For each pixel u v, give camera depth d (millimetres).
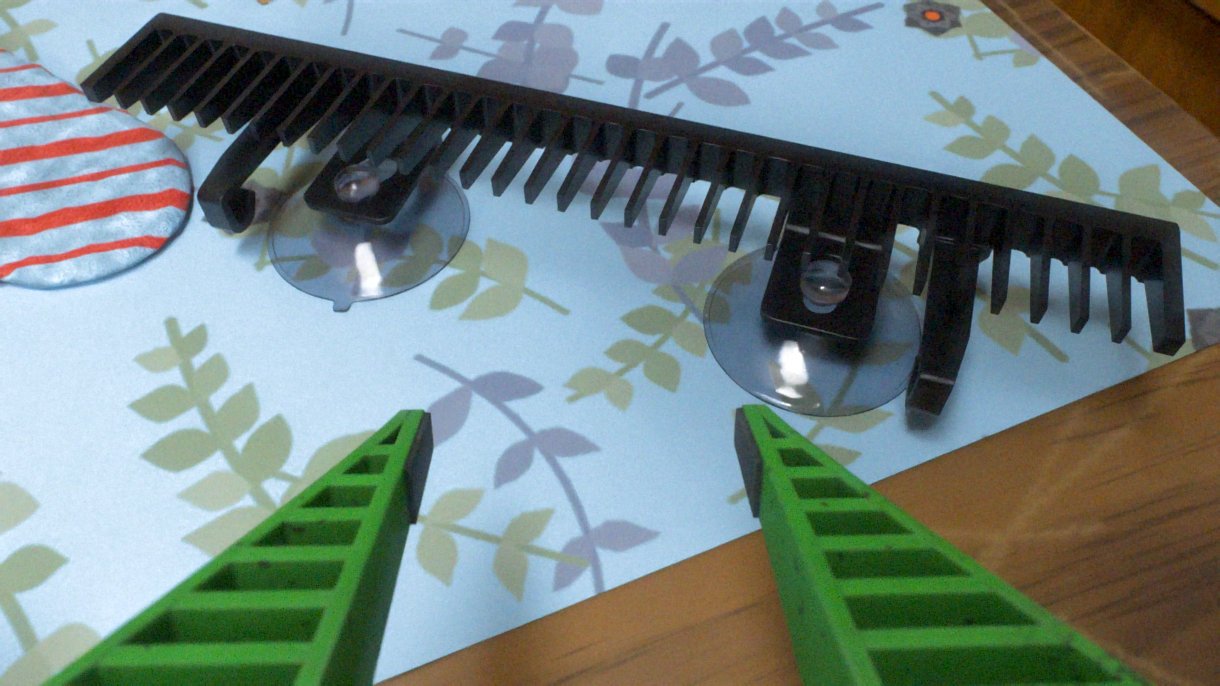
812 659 109
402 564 209
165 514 218
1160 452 225
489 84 251
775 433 148
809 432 229
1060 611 201
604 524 215
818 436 228
